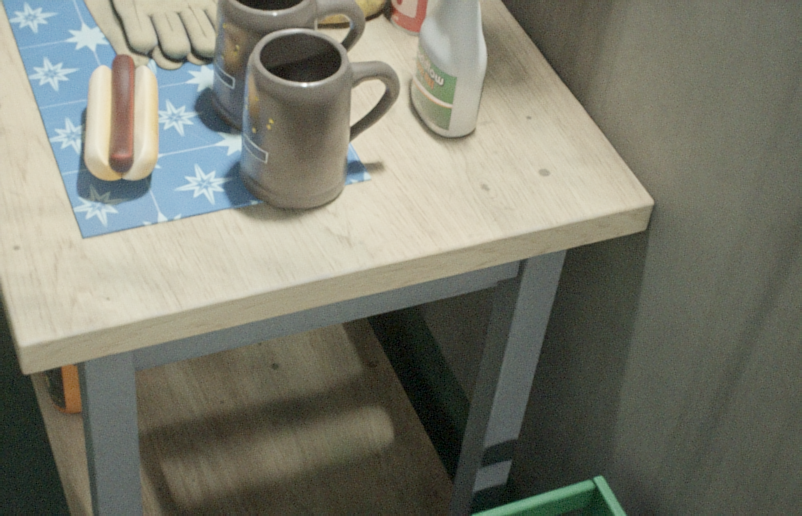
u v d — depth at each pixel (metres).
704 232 1.193
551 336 1.523
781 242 1.090
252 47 1.195
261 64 1.126
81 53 1.322
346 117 1.160
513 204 1.233
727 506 1.248
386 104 1.203
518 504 1.356
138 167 1.162
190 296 1.115
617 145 1.302
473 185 1.246
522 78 1.367
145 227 1.166
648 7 1.201
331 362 1.889
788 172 1.063
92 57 1.319
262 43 1.145
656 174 1.247
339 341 1.917
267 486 1.733
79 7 1.375
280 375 1.863
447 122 1.273
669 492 1.345
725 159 1.140
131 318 1.093
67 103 1.267
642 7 1.210
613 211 1.242
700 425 1.264
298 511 1.711
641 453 1.383
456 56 1.227
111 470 1.294
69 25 1.352
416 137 1.286
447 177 1.250
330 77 1.121
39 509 1.960
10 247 1.134
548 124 1.320
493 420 1.496
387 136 1.283
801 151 1.042
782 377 1.127
